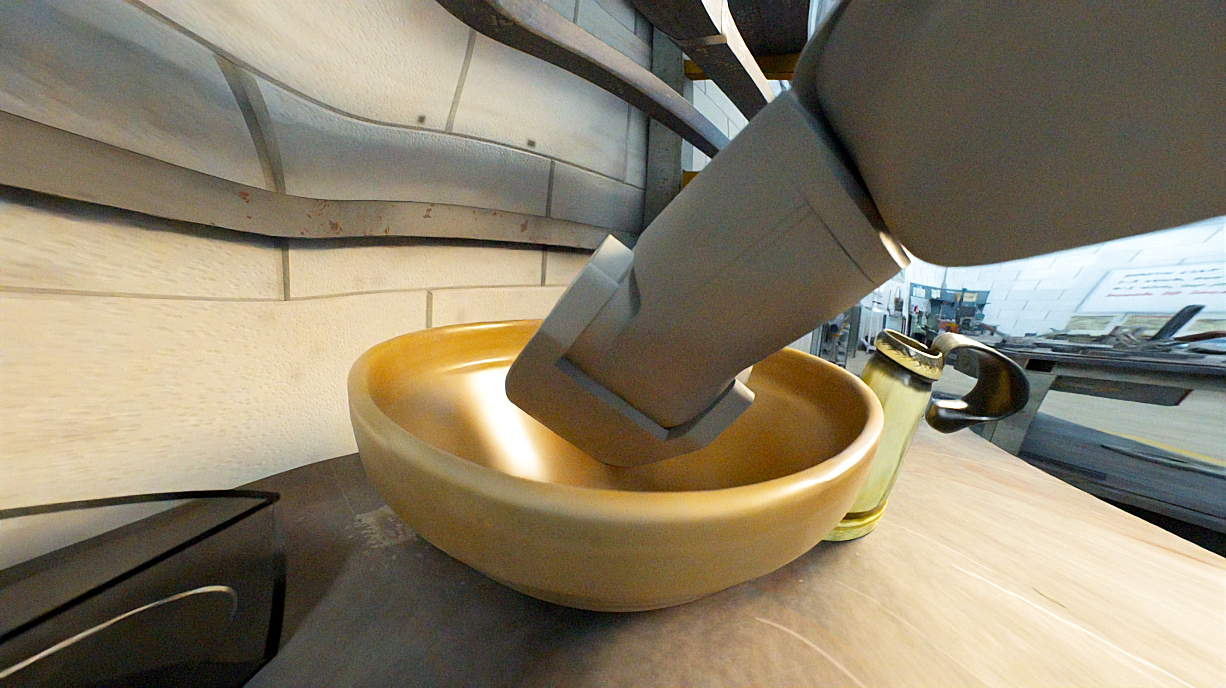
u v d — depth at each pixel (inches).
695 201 4.32
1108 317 215.22
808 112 3.68
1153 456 77.20
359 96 11.95
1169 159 1.98
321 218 11.22
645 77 14.95
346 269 13.66
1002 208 2.16
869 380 8.35
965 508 9.66
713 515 3.05
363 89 12.01
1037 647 6.46
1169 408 152.89
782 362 10.76
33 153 8.08
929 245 2.55
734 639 5.56
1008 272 227.30
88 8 8.96
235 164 9.85
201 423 10.13
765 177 3.42
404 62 13.02
